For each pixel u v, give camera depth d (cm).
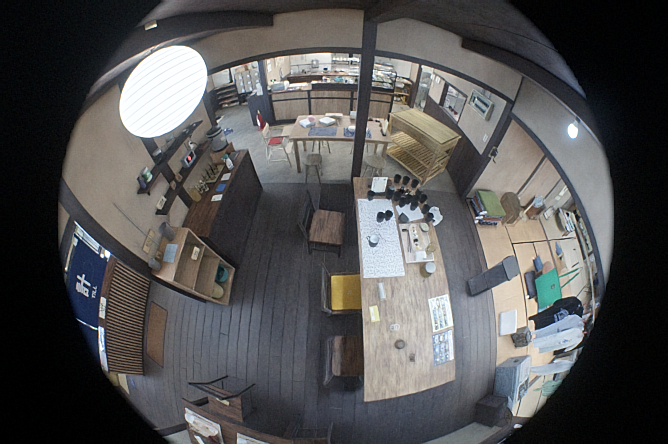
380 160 260.6
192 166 142.8
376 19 72.5
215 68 119.4
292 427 85.5
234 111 486.7
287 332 174.7
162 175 116.8
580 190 47.9
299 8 73.1
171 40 21.3
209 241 155.3
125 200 73.9
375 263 154.6
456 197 285.0
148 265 99.1
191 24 24.1
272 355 157.9
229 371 138.0
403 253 159.6
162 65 20.4
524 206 278.3
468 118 227.9
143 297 155.8
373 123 271.9
